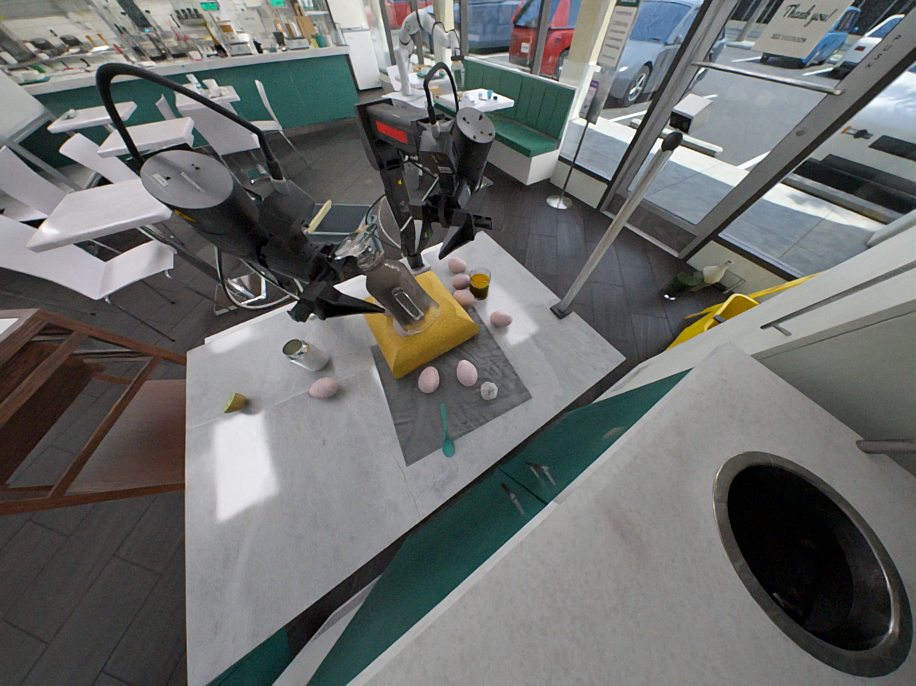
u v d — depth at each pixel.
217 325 1.604
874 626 0.252
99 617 0.859
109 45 3.361
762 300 1.673
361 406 0.580
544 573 0.273
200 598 0.397
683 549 0.284
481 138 0.293
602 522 0.299
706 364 0.422
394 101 2.144
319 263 0.271
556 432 0.925
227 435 0.541
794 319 0.513
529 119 2.424
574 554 0.282
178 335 1.559
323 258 0.259
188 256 1.403
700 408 0.378
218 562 0.423
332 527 0.452
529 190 2.608
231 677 0.606
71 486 0.796
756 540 0.489
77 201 1.105
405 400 0.587
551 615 0.255
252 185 2.693
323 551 0.433
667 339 1.551
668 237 2.017
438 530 0.726
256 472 0.501
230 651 0.365
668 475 0.327
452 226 0.328
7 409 0.461
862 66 0.994
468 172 0.337
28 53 2.979
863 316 0.352
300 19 3.064
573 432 0.736
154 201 1.094
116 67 0.128
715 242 1.741
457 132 0.291
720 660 0.236
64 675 0.779
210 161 0.184
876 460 0.336
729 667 0.233
